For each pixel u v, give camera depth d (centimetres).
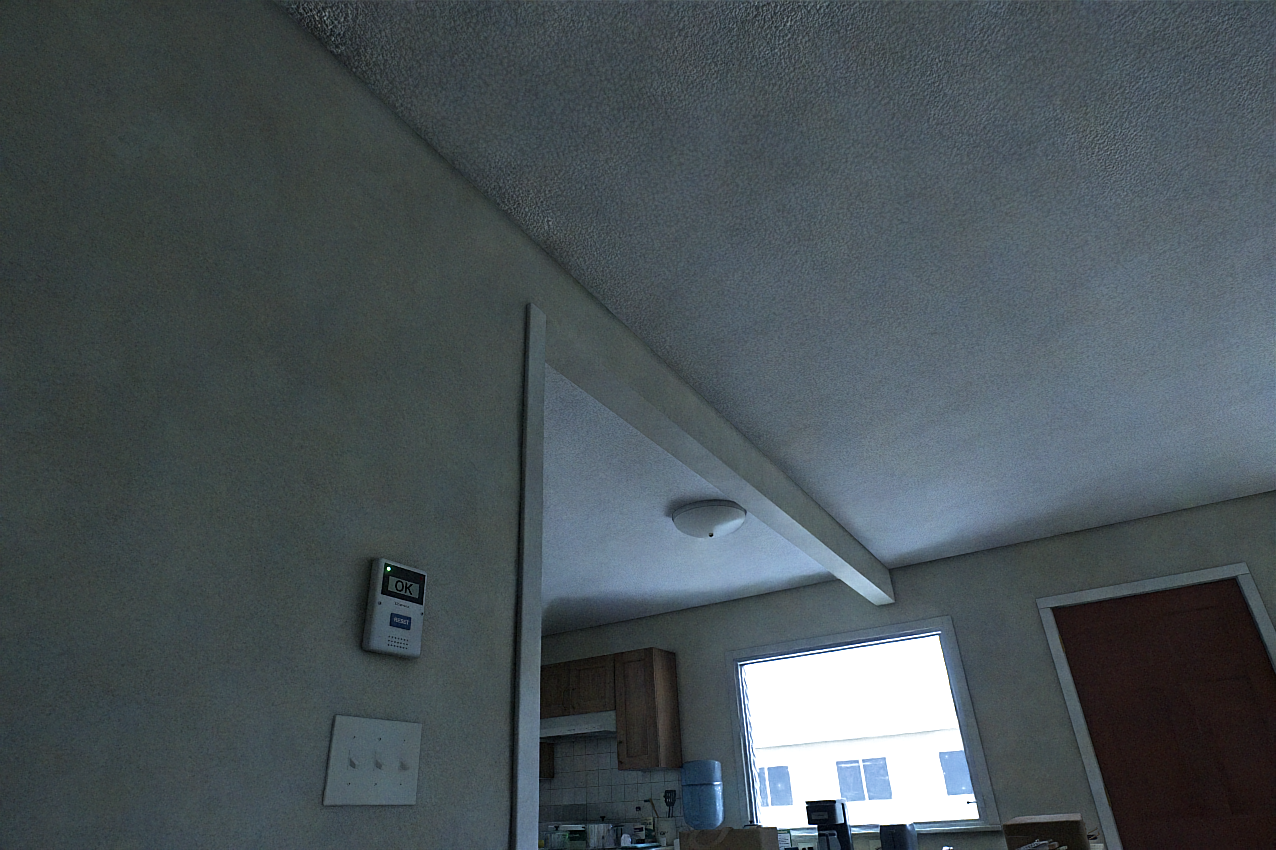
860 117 157.2
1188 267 207.2
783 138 161.4
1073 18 138.1
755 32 138.7
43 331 81.2
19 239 81.5
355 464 115.5
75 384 82.7
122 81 98.3
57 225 85.7
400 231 141.5
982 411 280.4
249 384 102.9
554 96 149.3
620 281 202.6
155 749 79.1
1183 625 372.7
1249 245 199.4
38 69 88.6
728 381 252.4
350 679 103.4
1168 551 388.5
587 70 144.4
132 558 82.8
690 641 518.3
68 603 75.9
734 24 137.1
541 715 521.3
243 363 103.0
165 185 99.9
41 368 80.0
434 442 132.9
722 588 486.9
